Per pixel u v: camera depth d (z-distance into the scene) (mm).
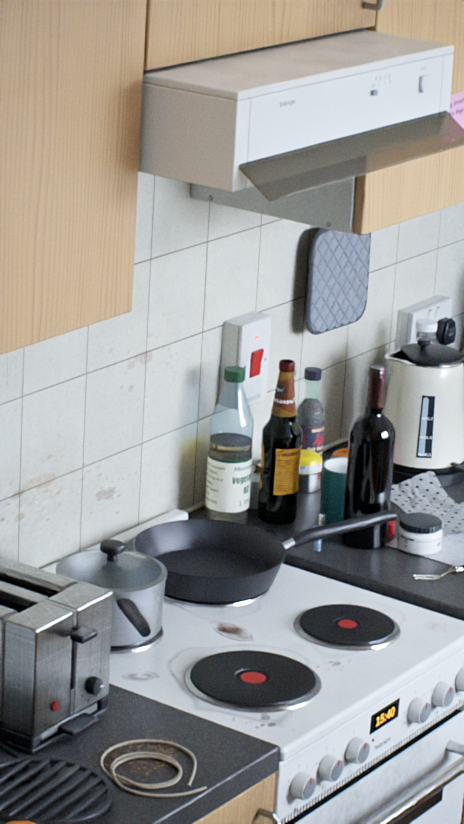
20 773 3001
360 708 3287
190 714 3193
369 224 3546
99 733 3123
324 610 3560
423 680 3441
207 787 2995
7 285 2861
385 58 3211
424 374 4040
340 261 4061
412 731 3452
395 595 3653
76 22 2850
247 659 3379
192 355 3818
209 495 3842
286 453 3821
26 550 3567
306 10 3266
